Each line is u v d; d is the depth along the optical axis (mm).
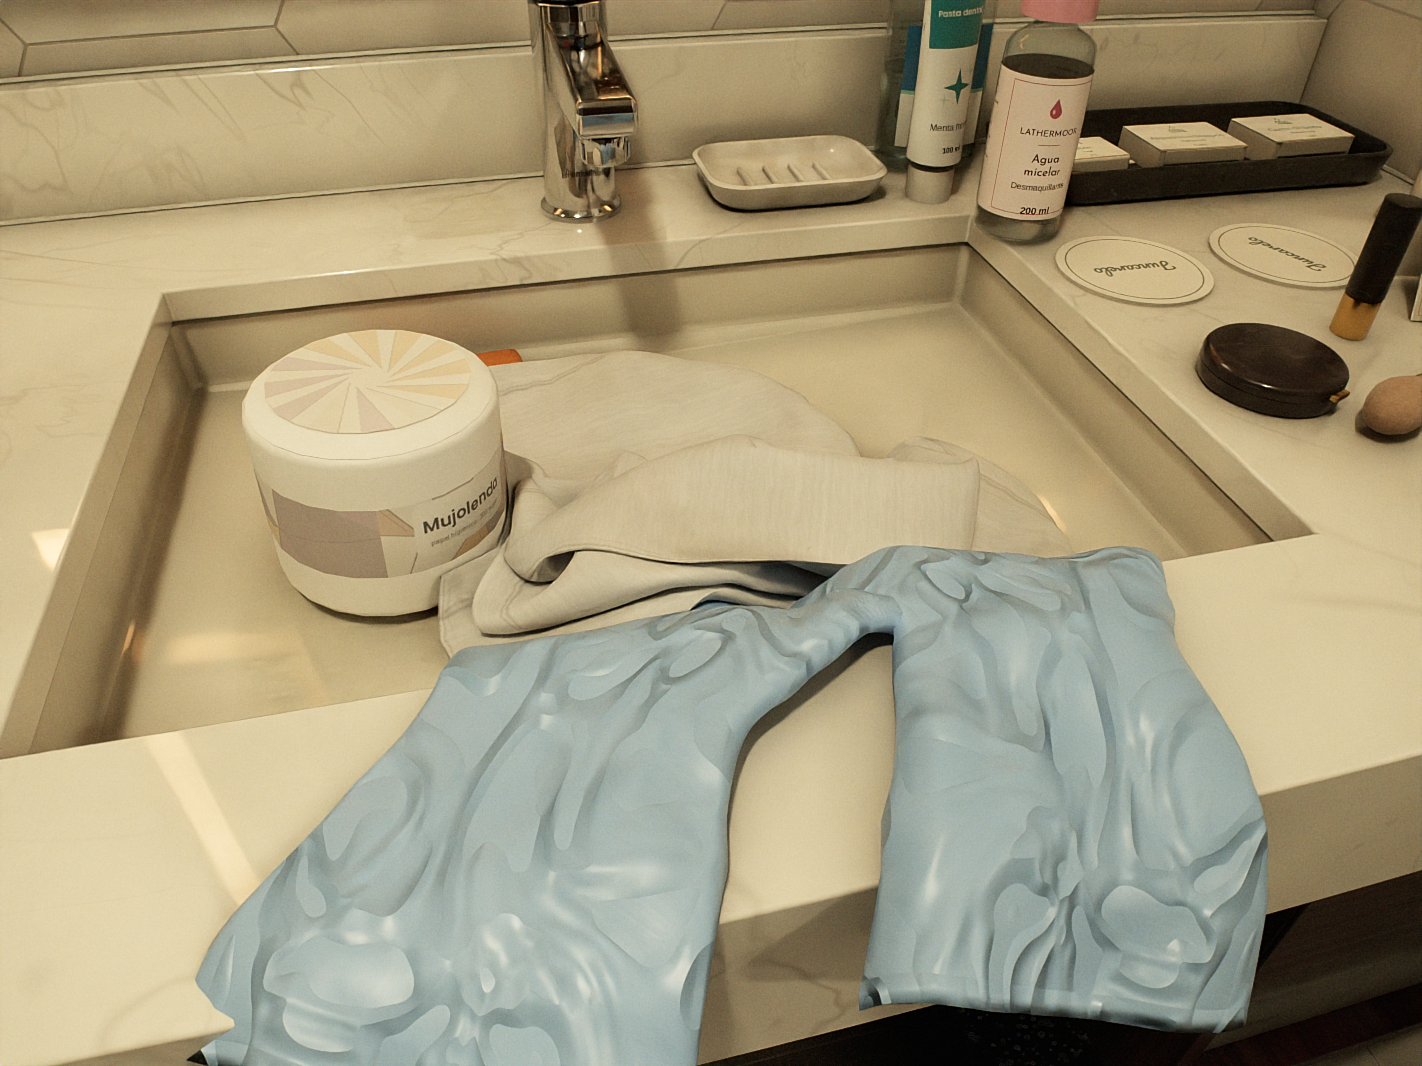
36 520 397
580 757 297
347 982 247
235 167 634
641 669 320
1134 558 361
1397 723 326
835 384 618
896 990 252
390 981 248
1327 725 325
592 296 622
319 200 650
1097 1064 1061
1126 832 287
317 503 406
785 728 323
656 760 293
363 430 398
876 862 286
